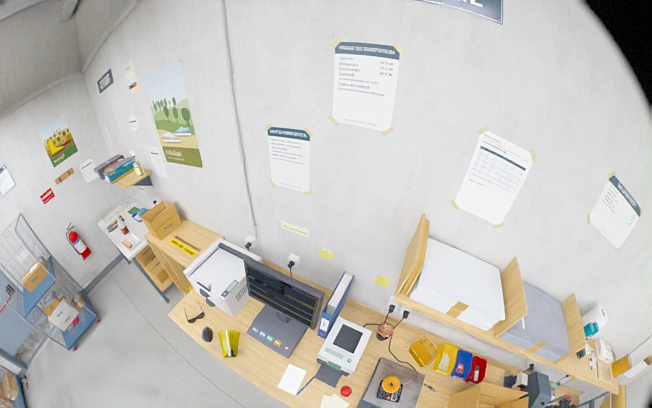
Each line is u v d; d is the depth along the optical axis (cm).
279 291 102.6
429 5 23.6
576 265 35.1
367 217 88.7
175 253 158.1
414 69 41.5
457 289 57.0
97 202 223.4
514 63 21.0
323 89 61.0
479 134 42.7
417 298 64.6
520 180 41.2
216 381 179.0
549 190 34.7
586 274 31.6
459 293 55.9
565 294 43.0
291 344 115.2
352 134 68.0
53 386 135.4
